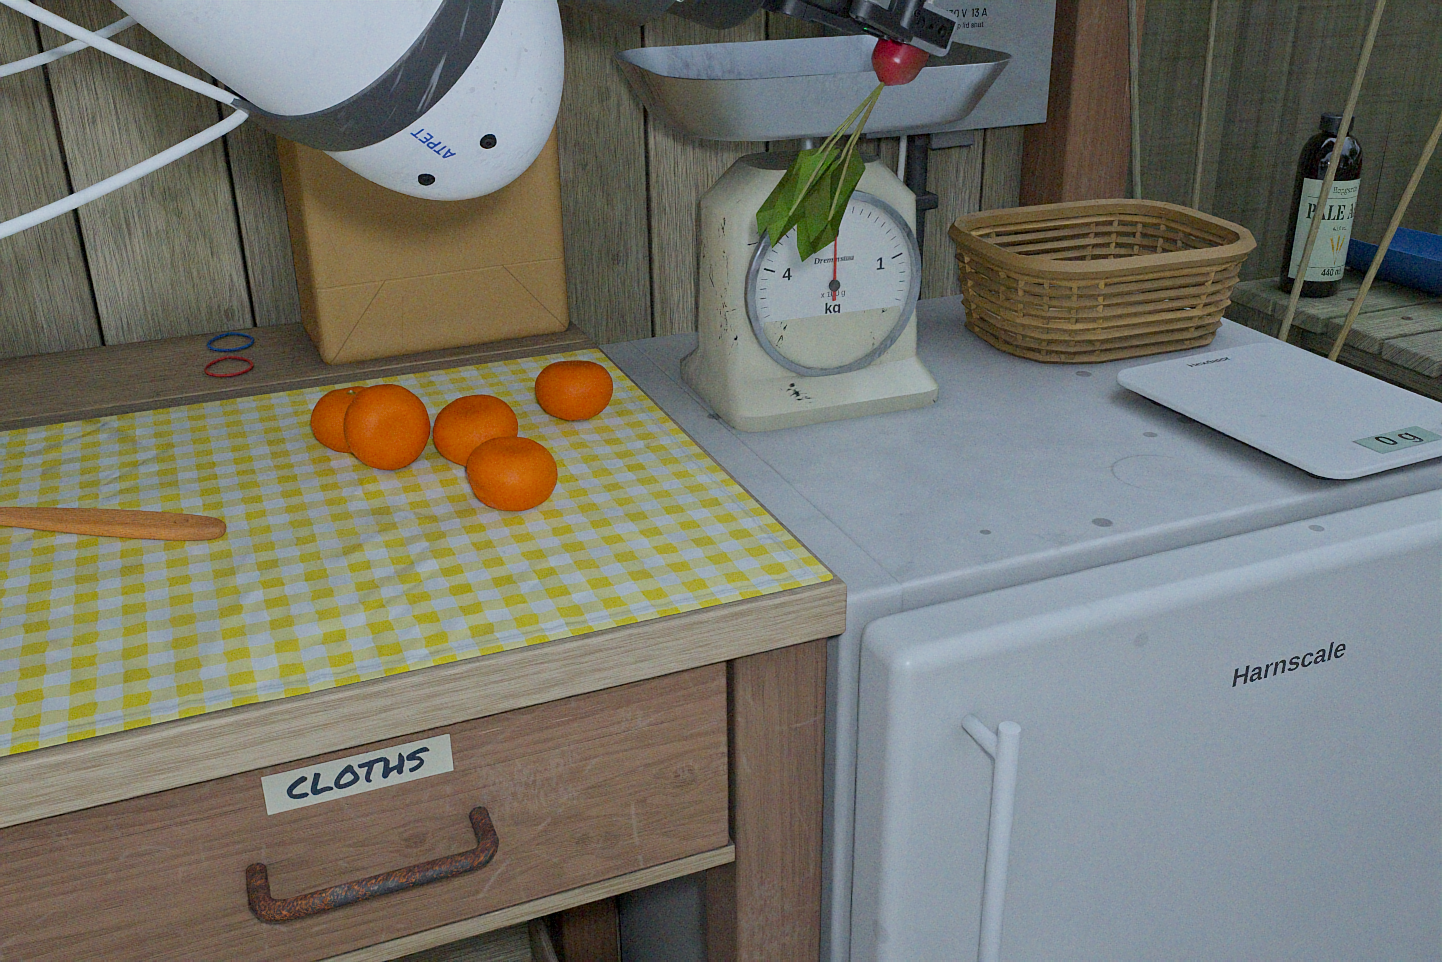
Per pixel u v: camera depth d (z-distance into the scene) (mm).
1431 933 1018
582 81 1164
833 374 1013
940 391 1057
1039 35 1215
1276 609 809
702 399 1047
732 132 895
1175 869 867
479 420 835
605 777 724
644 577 722
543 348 1072
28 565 741
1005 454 943
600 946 1368
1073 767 793
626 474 846
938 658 721
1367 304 1483
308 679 635
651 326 1288
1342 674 857
